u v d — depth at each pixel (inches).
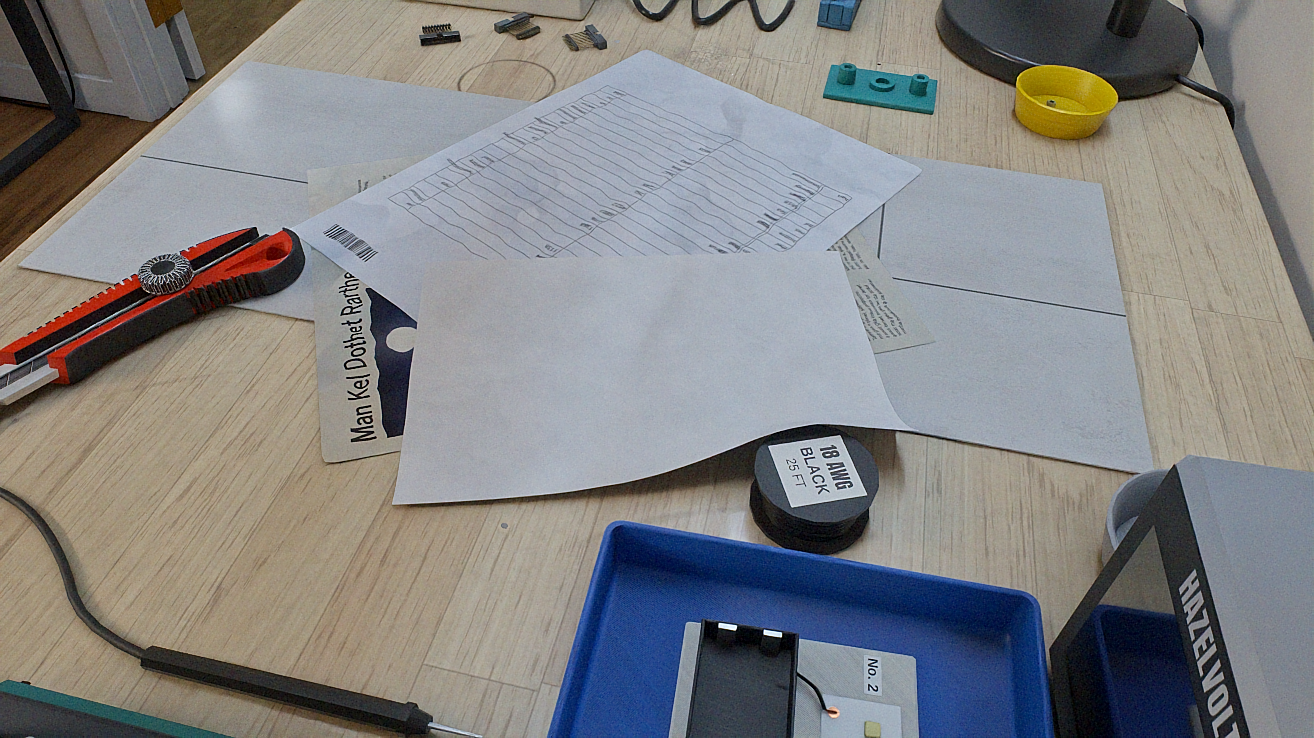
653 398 16.01
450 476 14.82
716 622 12.38
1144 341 17.49
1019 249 19.23
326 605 13.24
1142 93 23.66
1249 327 17.83
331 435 15.36
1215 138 22.58
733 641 12.49
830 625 13.08
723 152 21.26
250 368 16.44
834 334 17.23
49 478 14.67
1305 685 7.92
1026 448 15.49
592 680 12.42
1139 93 23.62
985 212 20.10
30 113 84.65
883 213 19.99
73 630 12.88
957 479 15.09
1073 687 11.63
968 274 18.62
